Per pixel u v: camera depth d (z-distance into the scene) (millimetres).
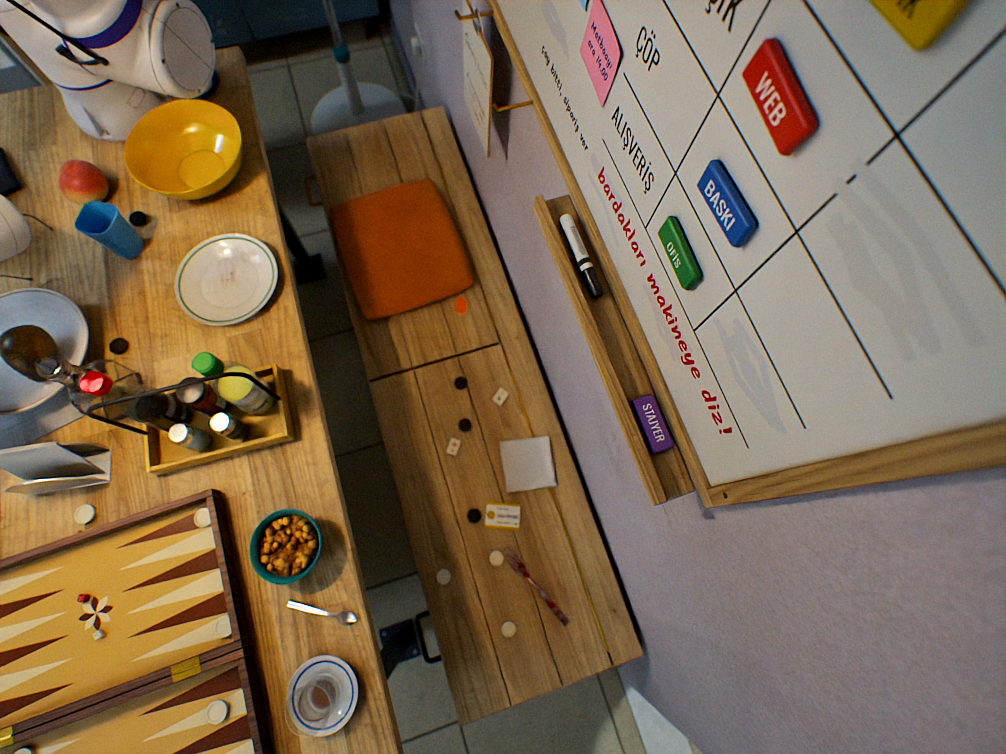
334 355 1730
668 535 790
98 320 948
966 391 276
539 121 765
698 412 568
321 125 1998
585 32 566
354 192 1404
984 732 337
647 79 481
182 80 906
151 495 853
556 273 966
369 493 1592
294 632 795
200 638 782
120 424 784
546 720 1413
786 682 569
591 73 580
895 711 415
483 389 1240
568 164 722
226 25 1914
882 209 293
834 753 517
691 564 735
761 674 621
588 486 1189
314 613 796
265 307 965
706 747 897
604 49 537
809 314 369
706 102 411
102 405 704
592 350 661
